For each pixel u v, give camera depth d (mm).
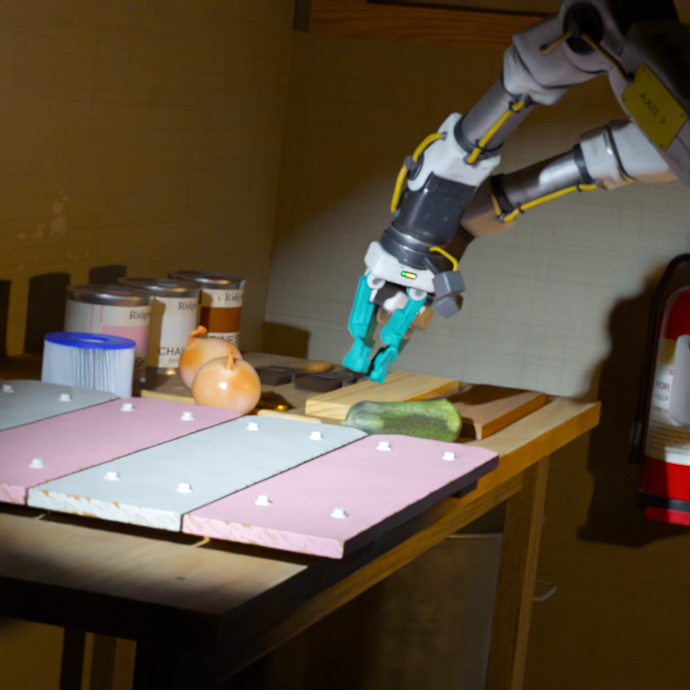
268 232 3561
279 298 3594
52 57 2711
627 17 1847
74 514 1808
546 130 3412
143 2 2951
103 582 1597
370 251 2182
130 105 2960
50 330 2821
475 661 3110
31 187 2708
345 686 3089
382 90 3496
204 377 2361
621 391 3414
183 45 3106
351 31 3464
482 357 3486
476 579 3070
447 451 2122
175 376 2672
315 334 3579
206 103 3221
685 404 1822
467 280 3481
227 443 2050
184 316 2684
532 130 3419
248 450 2023
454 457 2083
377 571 2154
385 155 3506
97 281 2940
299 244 3572
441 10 3410
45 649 2953
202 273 2908
